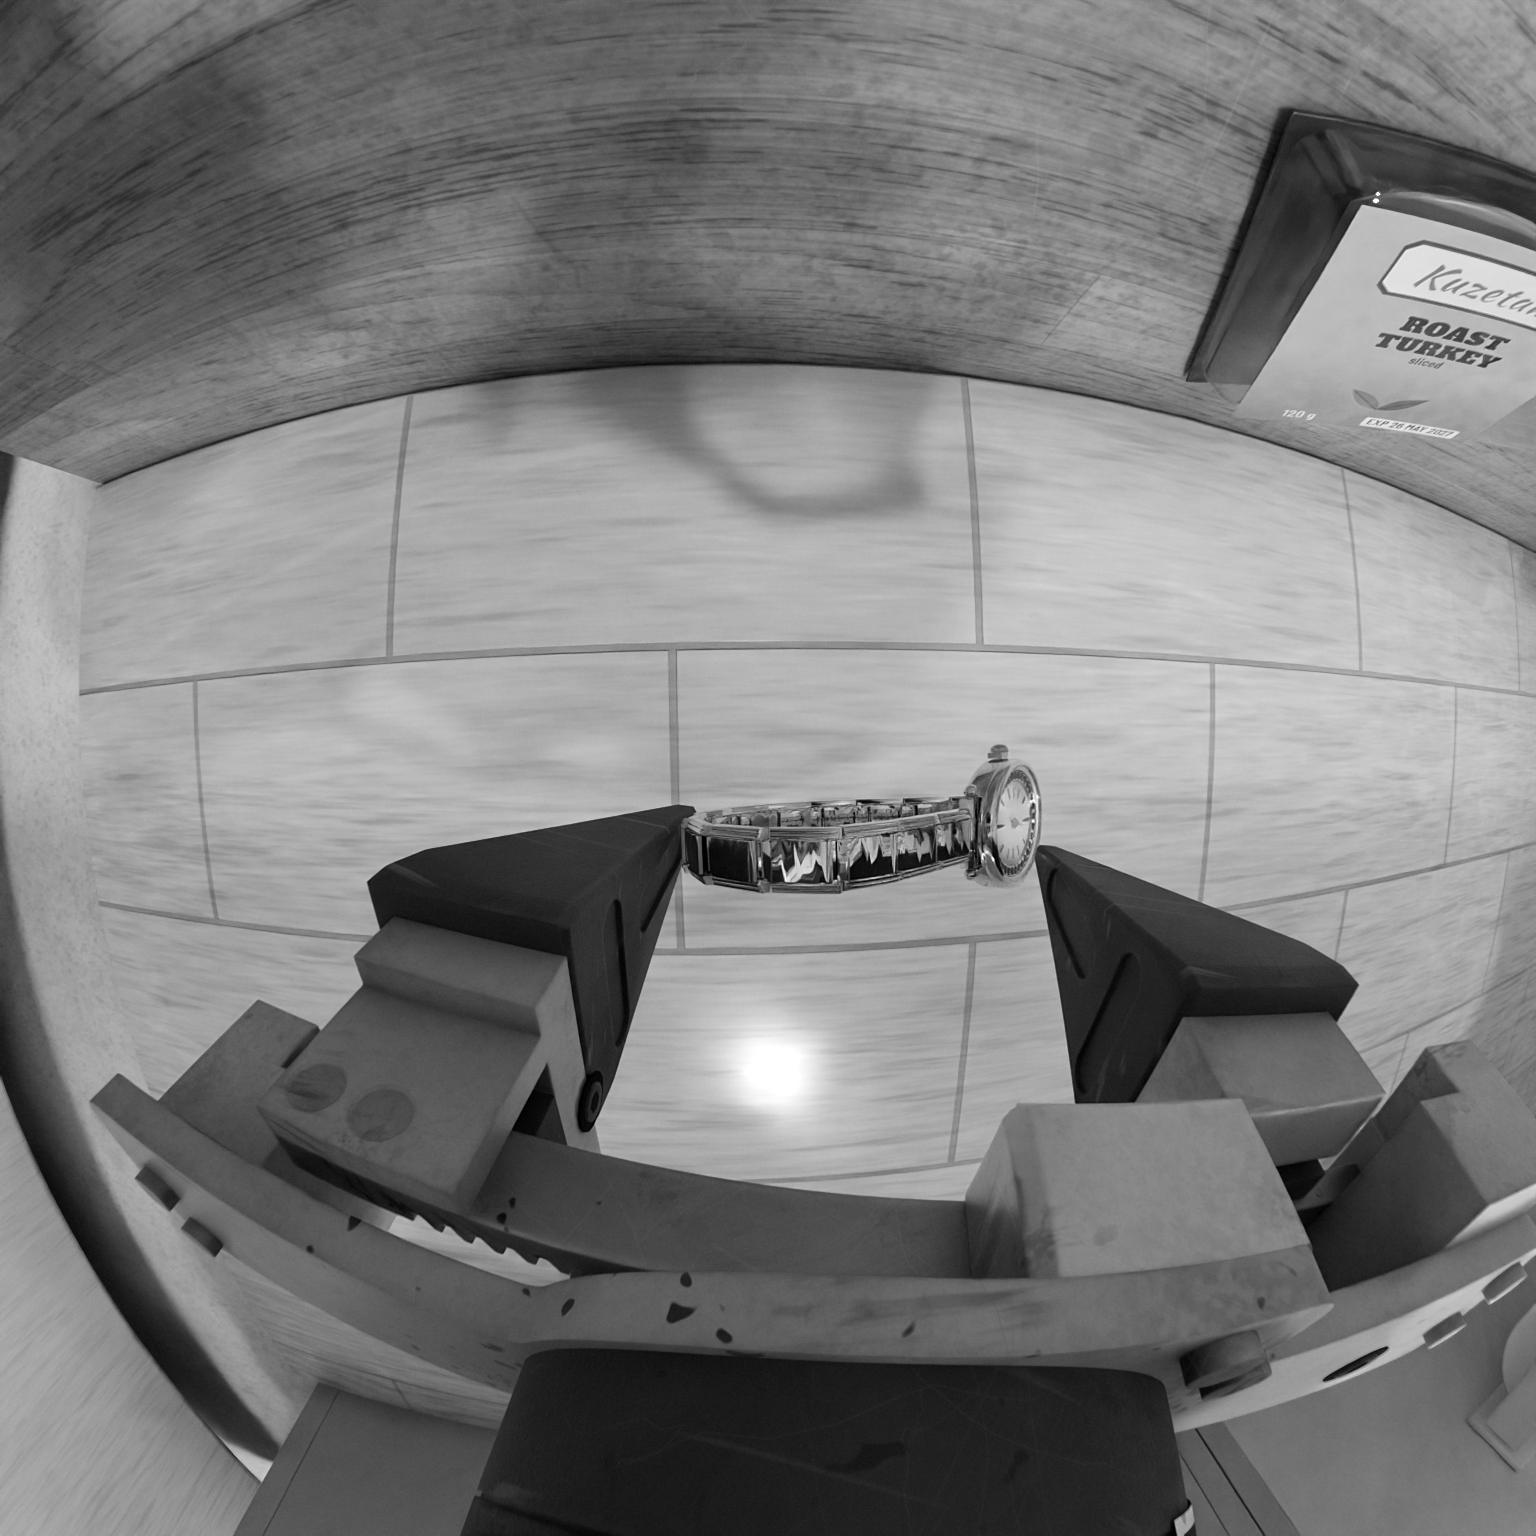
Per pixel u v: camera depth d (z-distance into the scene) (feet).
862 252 0.433
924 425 0.640
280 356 0.455
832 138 0.301
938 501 0.648
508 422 0.610
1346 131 0.169
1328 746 0.706
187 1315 0.703
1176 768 0.690
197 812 0.616
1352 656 0.699
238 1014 0.639
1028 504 0.654
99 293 0.247
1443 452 0.536
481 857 0.244
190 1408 0.539
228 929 0.631
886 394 0.634
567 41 0.200
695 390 0.622
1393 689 0.710
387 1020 0.176
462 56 0.193
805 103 0.268
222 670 0.606
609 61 0.222
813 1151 0.699
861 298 0.503
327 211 0.288
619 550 0.631
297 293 0.370
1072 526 0.659
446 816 0.641
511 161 0.294
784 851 0.278
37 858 0.620
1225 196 0.283
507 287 0.446
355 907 0.641
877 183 0.346
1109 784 0.685
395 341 0.492
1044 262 0.419
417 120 0.233
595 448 0.620
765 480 0.635
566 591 0.631
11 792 0.606
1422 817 0.734
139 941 0.620
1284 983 0.180
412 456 0.605
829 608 0.650
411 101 0.216
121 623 0.585
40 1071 0.642
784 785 0.661
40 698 0.602
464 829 0.643
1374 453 0.613
